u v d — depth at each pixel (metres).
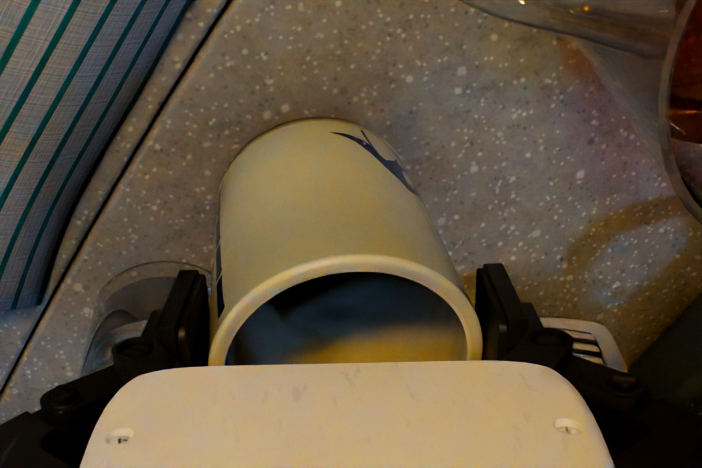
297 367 0.179
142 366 0.193
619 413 0.187
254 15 0.269
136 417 0.158
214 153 0.295
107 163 0.291
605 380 0.193
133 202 0.302
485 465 0.139
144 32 0.254
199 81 0.280
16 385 0.342
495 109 0.301
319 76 0.285
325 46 0.279
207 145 0.293
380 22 0.277
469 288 0.346
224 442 0.147
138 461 0.143
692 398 0.339
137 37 0.253
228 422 0.154
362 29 0.277
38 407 0.351
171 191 0.301
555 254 0.342
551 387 0.168
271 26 0.272
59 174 0.274
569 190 0.326
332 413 0.156
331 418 0.154
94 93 0.257
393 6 0.274
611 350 0.312
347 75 0.286
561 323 0.333
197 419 0.156
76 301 0.322
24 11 0.220
